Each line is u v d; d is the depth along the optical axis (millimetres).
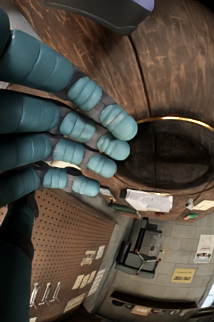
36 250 346
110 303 1043
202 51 67
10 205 62
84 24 86
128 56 115
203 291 577
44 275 353
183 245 1265
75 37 104
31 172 65
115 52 115
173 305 627
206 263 892
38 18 73
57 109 53
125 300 922
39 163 77
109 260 1074
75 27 91
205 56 69
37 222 367
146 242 1541
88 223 656
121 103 183
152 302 826
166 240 1431
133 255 1095
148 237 1575
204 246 1080
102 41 105
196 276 843
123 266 1036
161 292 926
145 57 109
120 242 1333
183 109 147
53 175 77
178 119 142
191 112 144
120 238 1307
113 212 1018
